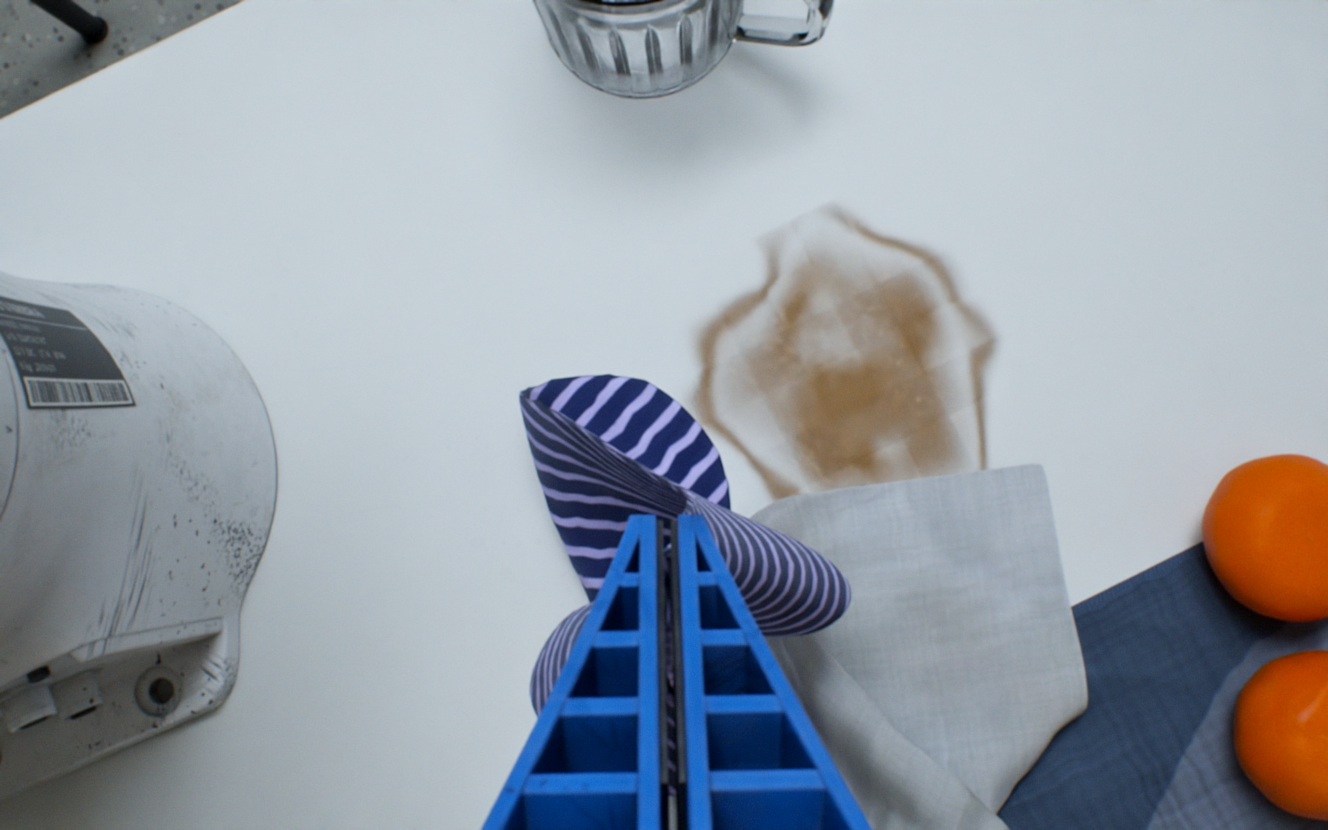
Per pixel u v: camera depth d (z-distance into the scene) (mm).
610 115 476
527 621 456
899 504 453
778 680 165
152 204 480
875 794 415
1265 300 458
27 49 1268
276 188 478
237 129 482
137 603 394
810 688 423
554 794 150
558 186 474
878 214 467
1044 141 468
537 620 456
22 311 356
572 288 469
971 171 468
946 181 468
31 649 370
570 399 461
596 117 476
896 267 465
